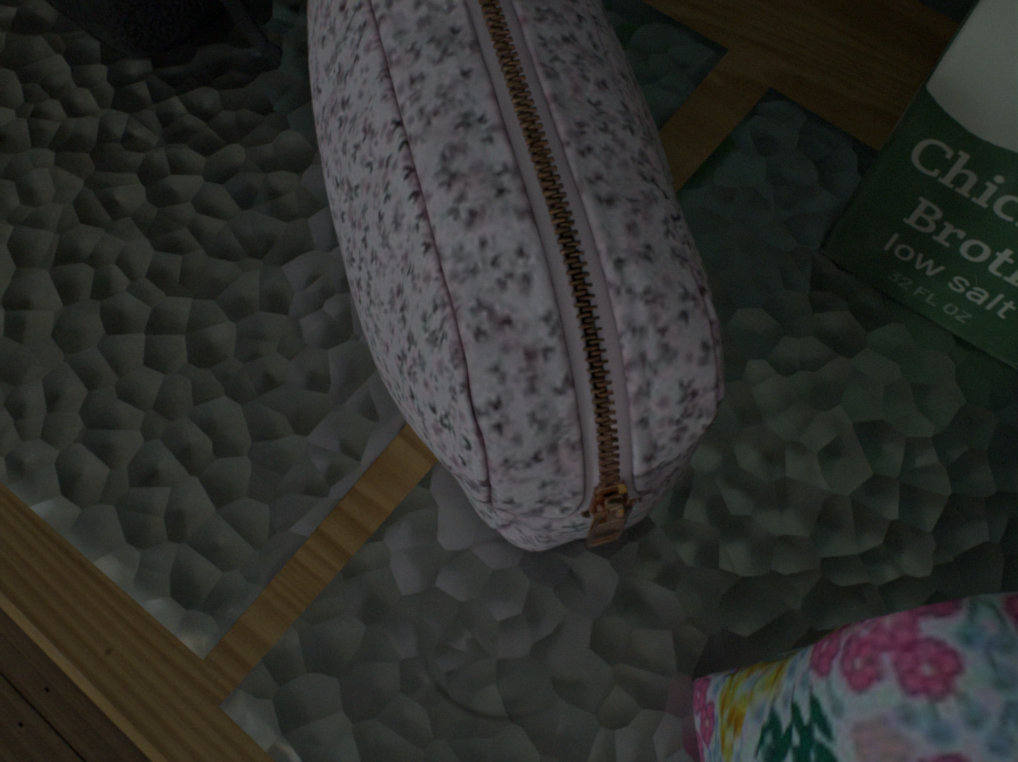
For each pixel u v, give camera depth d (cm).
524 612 29.5
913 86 39.0
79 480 31.0
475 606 29.5
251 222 35.4
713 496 31.2
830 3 41.0
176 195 35.9
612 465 21.5
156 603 29.3
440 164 21.6
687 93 38.6
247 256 34.8
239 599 29.5
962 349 33.8
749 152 37.4
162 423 31.9
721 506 31.1
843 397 32.9
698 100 38.5
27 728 108.4
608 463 21.5
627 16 40.3
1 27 39.3
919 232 31.0
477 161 21.4
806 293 34.7
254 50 39.1
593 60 23.1
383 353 24.7
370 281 24.4
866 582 30.1
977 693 15.6
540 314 20.0
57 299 33.9
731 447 32.0
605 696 28.5
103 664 28.5
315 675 28.5
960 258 30.7
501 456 20.6
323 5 27.0
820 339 33.8
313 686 28.4
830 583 30.1
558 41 22.9
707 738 26.1
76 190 35.9
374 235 23.9
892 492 31.4
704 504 31.1
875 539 30.7
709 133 37.8
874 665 16.9
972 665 15.8
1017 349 32.5
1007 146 26.3
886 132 38.0
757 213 36.1
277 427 31.9
